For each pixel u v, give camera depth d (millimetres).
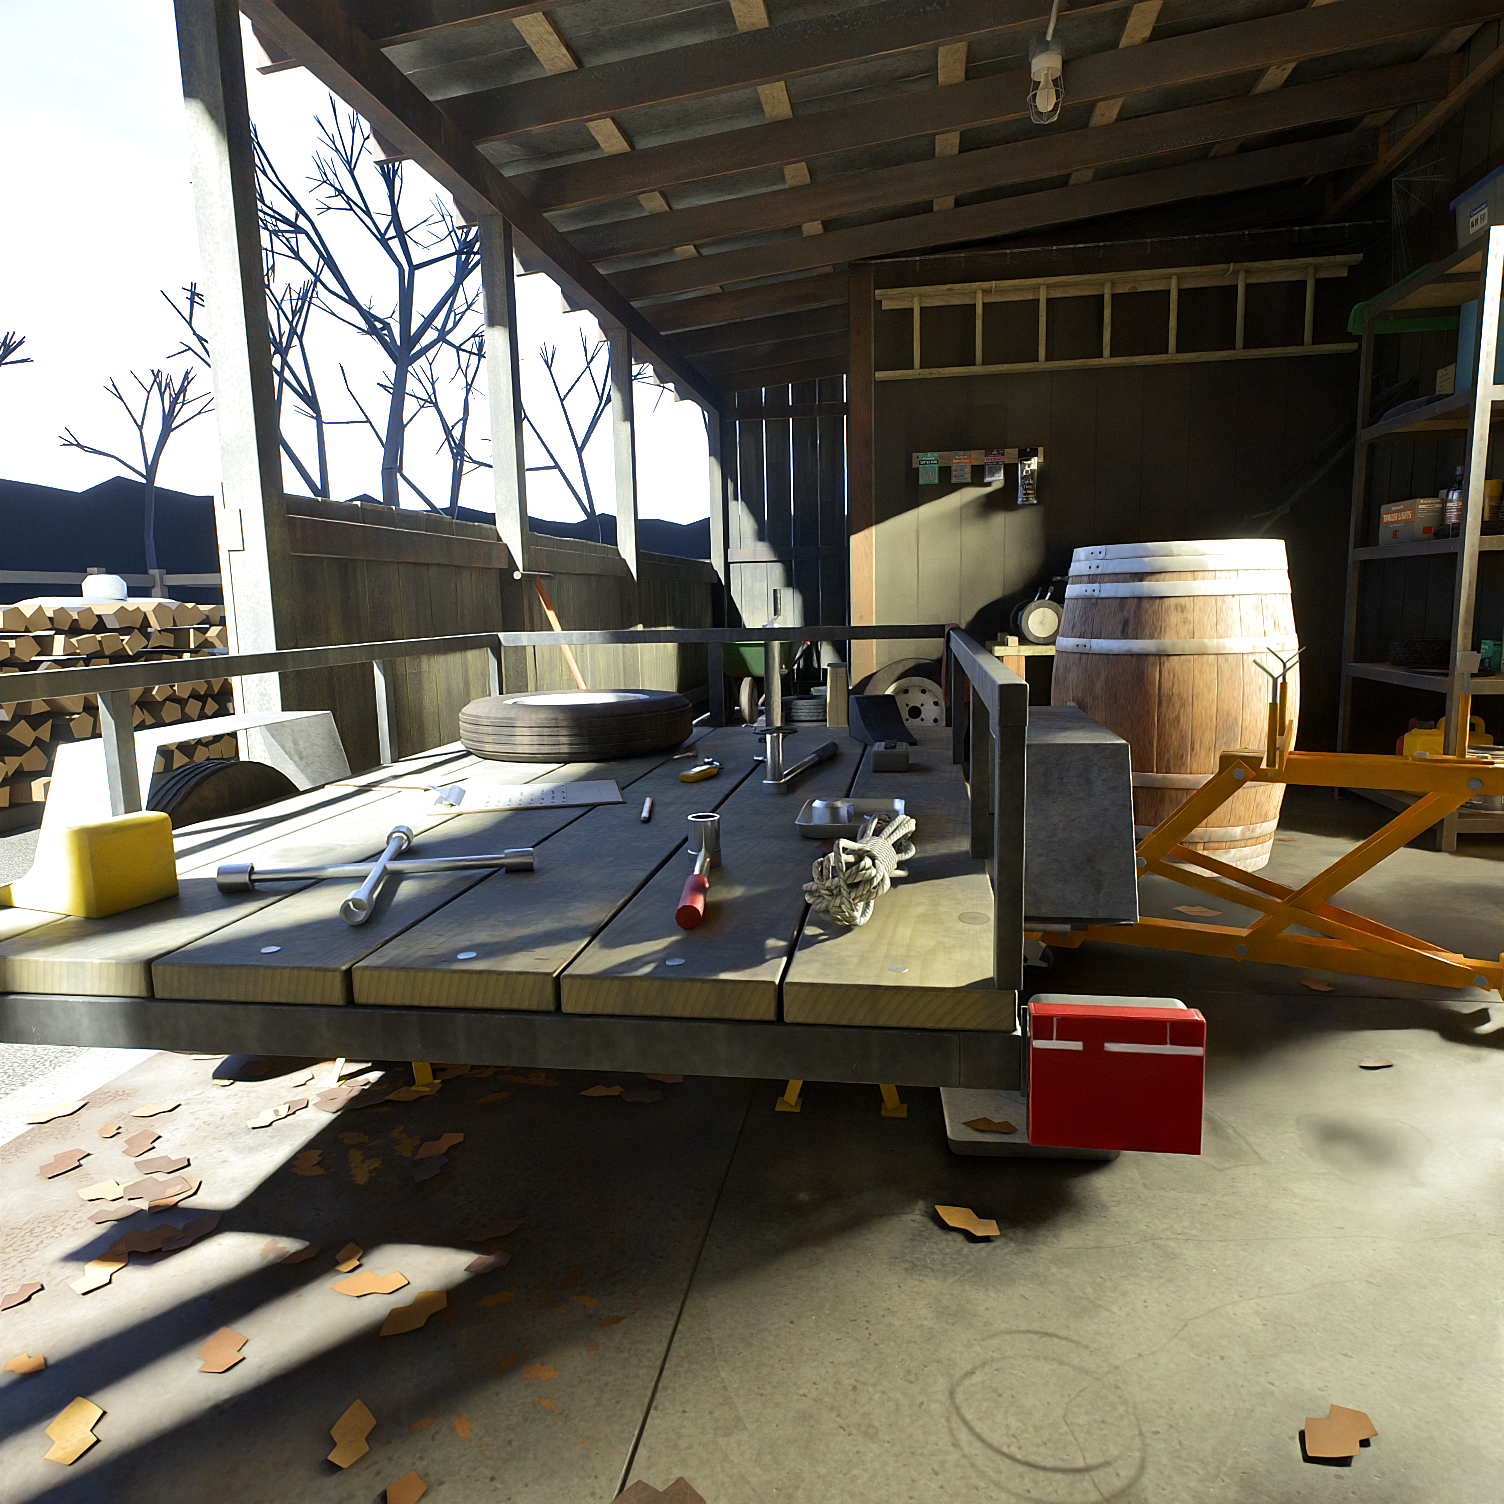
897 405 4927
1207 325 4672
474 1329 1193
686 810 1652
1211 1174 1472
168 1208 1452
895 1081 895
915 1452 1008
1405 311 3762
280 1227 1400
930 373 4783
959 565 4991
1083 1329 1170
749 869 1283
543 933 1051
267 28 2418
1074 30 3448
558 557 4281
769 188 4397
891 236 4878
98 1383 1127
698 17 3105
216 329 2231
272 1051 986
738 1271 1282
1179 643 2852
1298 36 3464
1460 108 3926
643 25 3108
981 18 3057
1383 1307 1196
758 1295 1238
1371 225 4517
